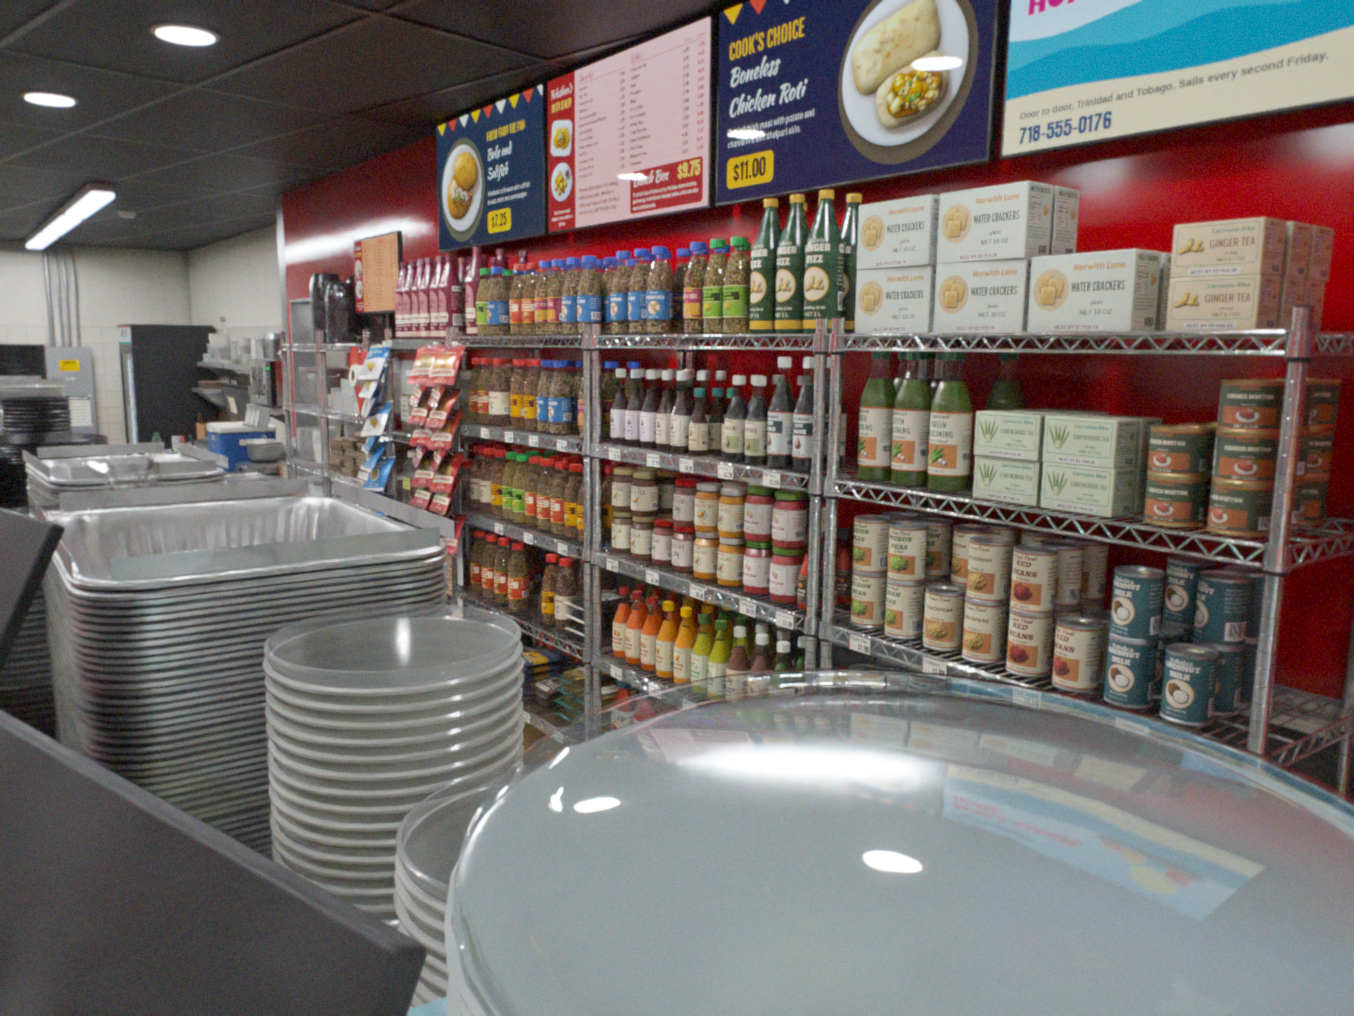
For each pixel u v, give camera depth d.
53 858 0.139
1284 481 1.410
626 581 3.445
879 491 2.496
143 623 0.488
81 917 0.131
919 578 2.028
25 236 8.795
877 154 2.294
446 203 4.109
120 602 0.480
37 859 0.141
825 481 2.123
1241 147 1.760
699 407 2.526
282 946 0.110
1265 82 1.637
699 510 2.531
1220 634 1.613
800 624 2.766
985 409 2.228
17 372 2.226
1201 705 1.579
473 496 3.582
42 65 3.342
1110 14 1.833
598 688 2.959
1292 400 1.393
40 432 1.707
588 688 2.997
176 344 9.178
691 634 2.666
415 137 4.430
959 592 1.974
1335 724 1.601
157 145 4.679
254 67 3.340
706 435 2.531
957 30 2.096
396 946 0.102
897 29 2.219
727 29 2.662
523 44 3.054
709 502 2.517
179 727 0.500
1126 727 1.617
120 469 0.937
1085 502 1.686
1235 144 1.768
